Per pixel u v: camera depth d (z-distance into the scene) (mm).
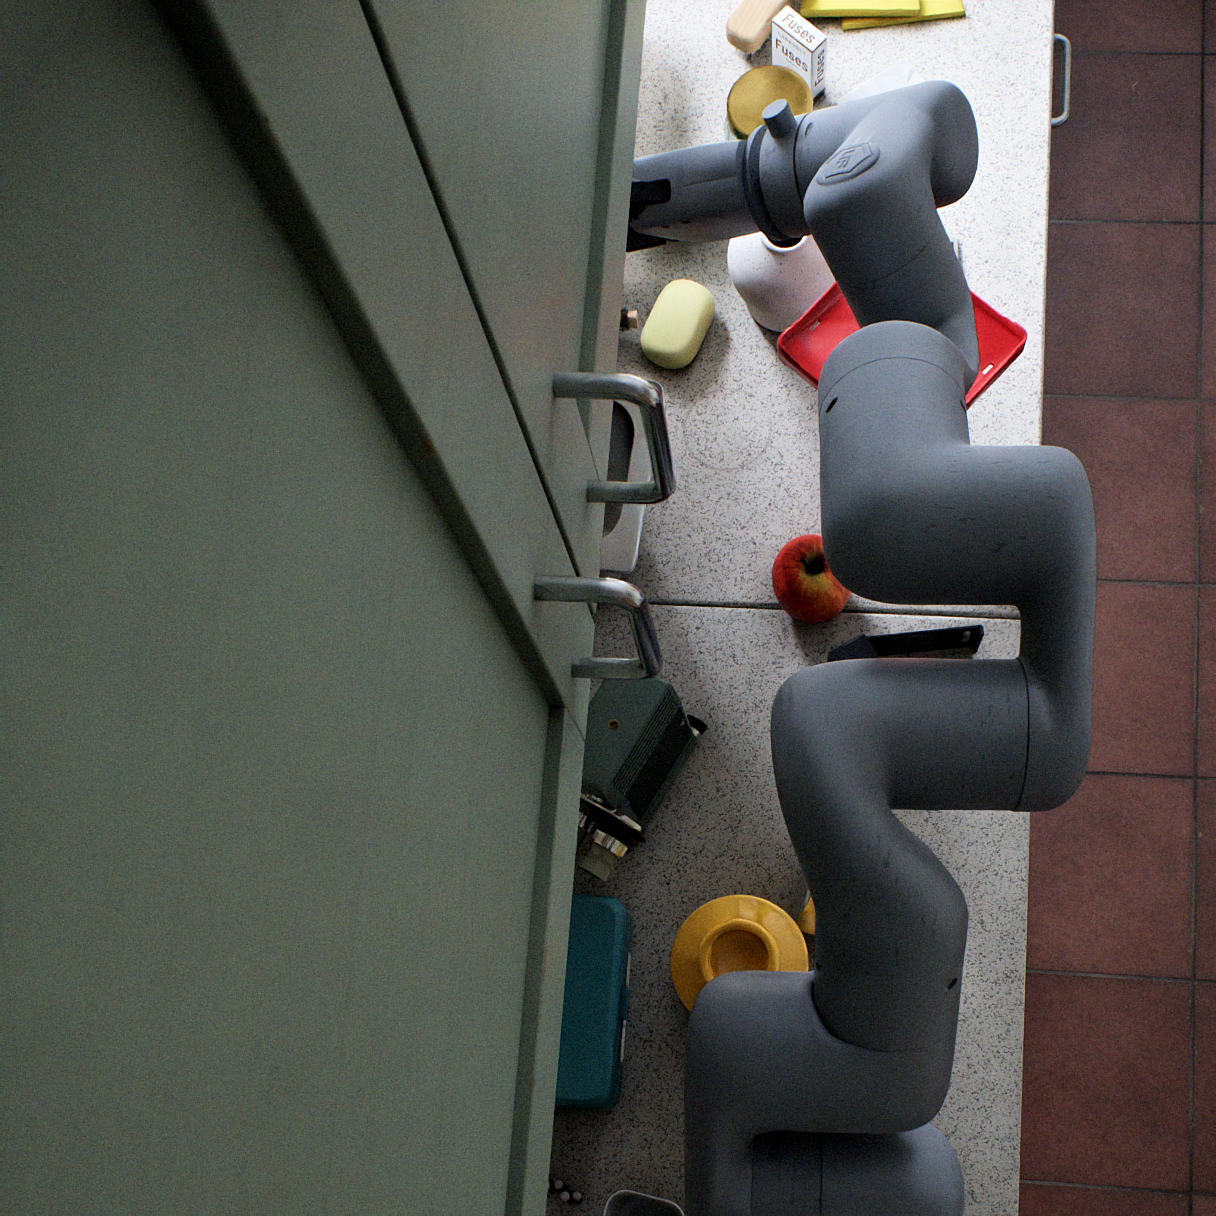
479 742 503
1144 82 2305
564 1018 1134
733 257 1229
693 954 1111
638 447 1131
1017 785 772
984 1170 1164
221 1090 291
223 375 272
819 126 944
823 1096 812
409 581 405
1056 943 2083
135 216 235
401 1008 422
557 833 629
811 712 761
